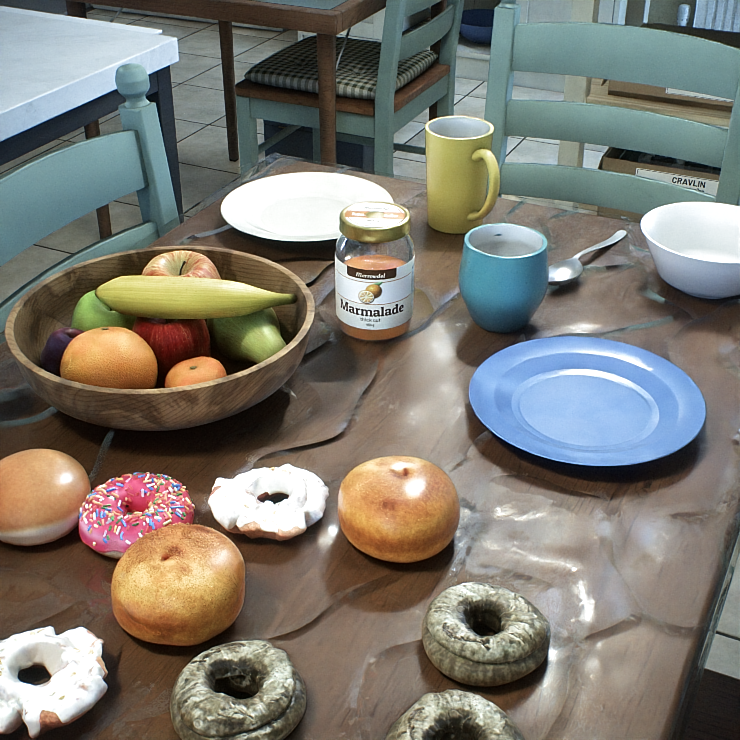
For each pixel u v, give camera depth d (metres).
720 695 1.123
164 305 0.982
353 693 0.731
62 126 1.502
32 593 0.809
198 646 0.765
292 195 1.401
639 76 1.789
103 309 1.033
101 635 0.774
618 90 2.611
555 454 0.924
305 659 0.756
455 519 0.835
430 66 2.891
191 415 0.925
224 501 0.860
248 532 0.844
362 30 4.346
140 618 0.743
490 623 0.769
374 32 4.329
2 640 0.750
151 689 0.733
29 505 0.833
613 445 0.953
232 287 0.992
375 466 0.846
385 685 0.737
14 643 0.731
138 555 0.762
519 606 0.759
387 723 0.710
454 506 0.832
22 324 1.015
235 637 0.773
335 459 0.947
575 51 1.810
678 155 1.803
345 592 0.811
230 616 0.759
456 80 4.255
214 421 0.954
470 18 4.385
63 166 1.312
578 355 1.062
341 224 1.070
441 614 0.753
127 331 0.961
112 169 1.380
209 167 3.508
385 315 1.092
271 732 0.683
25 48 1.613
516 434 0.950
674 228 1.246
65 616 0.789
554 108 1.856
